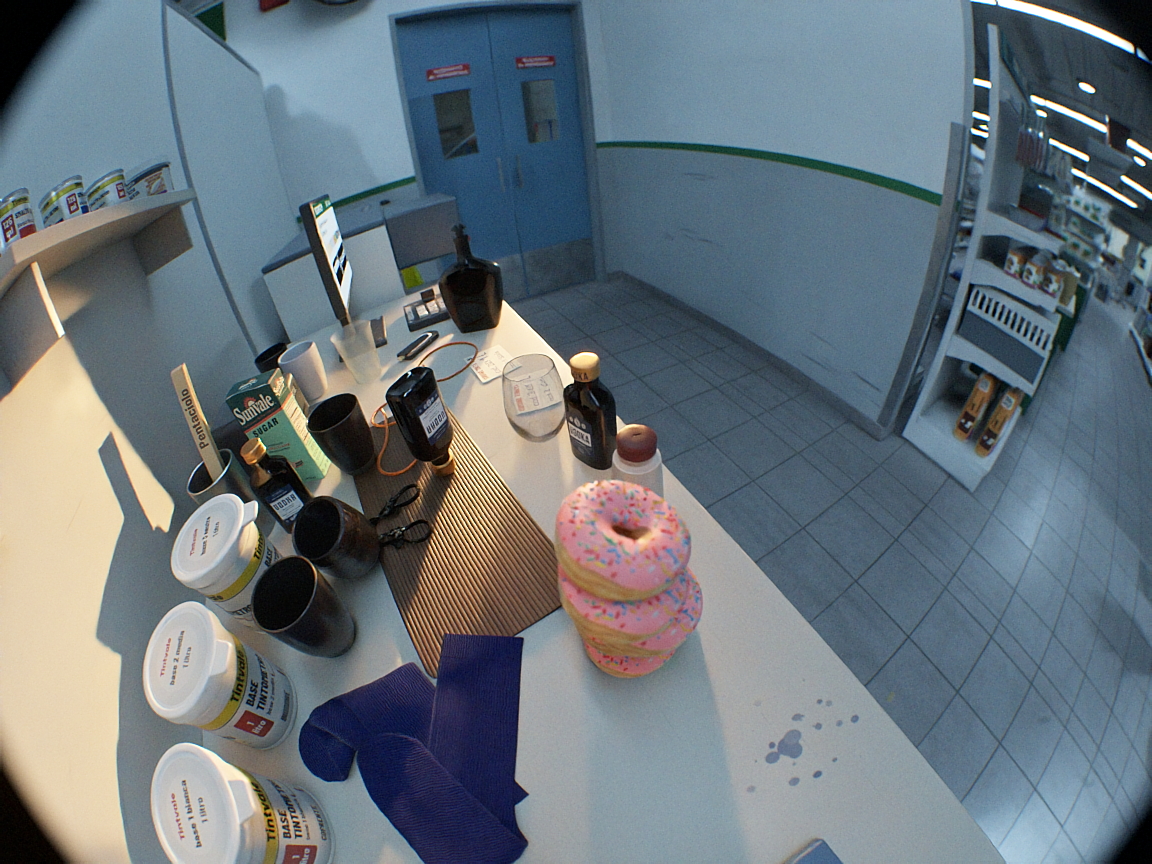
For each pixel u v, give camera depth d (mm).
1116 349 2379
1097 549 923
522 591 385
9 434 95
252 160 921
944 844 129
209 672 190
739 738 262
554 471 508
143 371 357
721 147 1829
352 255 950
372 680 317
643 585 220
